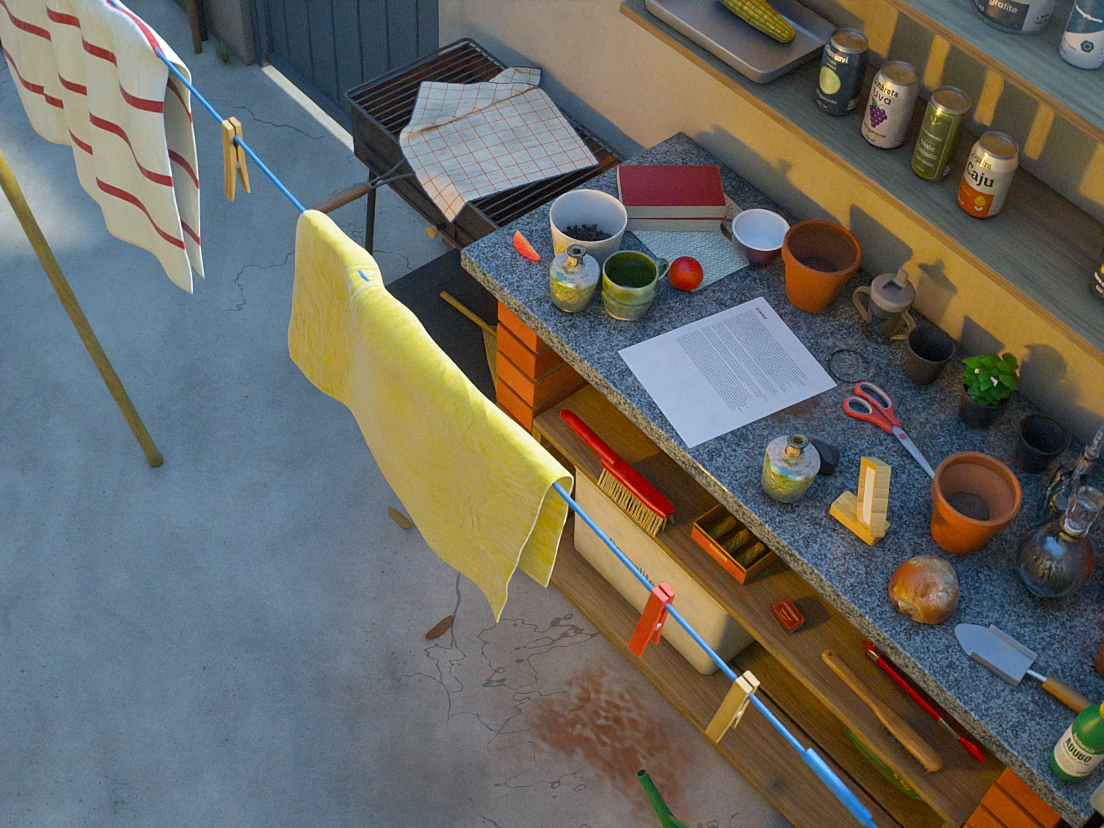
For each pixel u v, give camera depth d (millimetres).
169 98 1096
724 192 2460
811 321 2272
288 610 2868
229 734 2683
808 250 2284
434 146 2636
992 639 1903
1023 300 1809
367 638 2837
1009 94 1920
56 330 3321
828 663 2243
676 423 2122
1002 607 1940
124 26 1016
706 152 2526
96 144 1159
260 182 3684
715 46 2064
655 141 2644
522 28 2800
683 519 2453
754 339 2238
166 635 2813
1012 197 1922
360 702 2744
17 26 1201
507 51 2887
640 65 2560
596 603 2837
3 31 1259
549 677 2802
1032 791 1903
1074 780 1761
